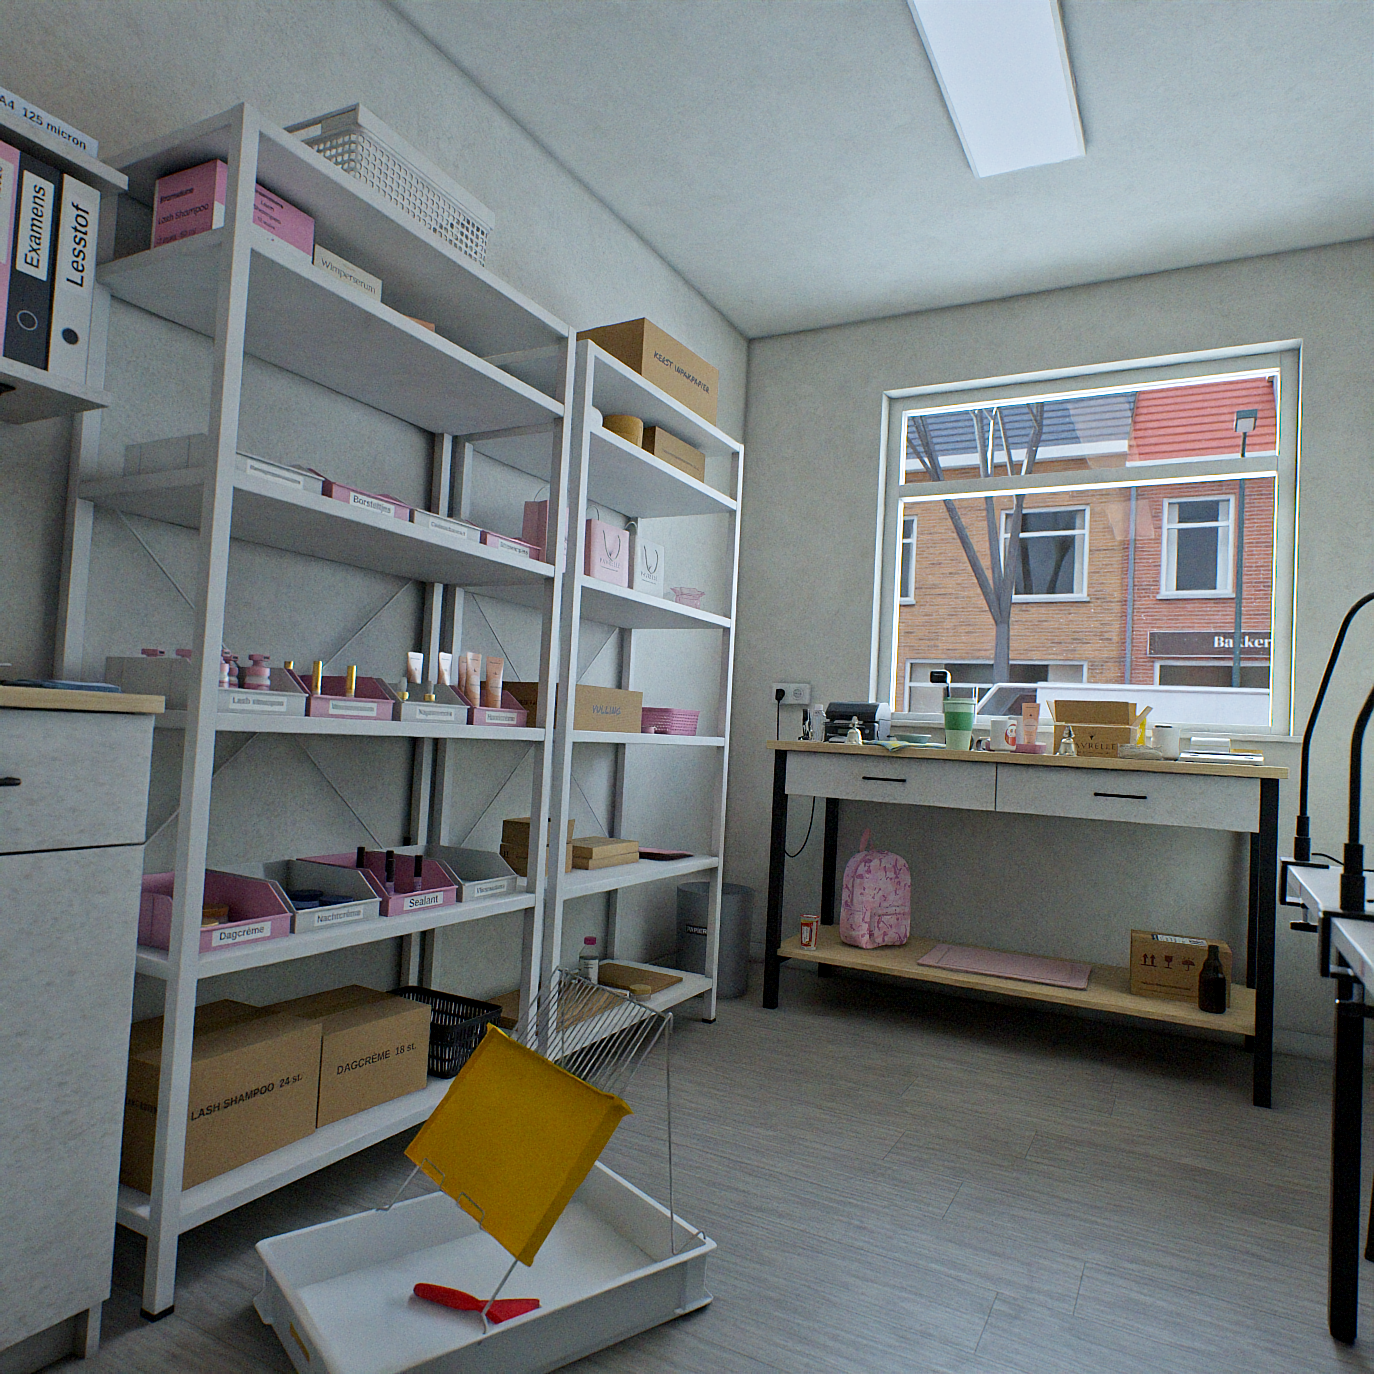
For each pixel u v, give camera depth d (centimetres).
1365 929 99.0
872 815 369.6
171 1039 142.5
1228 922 311.2
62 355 140.8
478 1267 157.0
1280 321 314.9
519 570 214.6
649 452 280.1
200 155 158.7
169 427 181.9
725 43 234.2
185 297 169.7
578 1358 137.3
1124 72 236.9
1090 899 331.2
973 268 337.5
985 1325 150.5
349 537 185.7
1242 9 215.2
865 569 377.1
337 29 214.1
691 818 373.5
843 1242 173.2
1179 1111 246.5
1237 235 307.4
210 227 157.0
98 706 127.9
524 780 280.5
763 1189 191.9
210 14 187.1
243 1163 161.1
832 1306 153.4
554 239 286.4
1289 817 305.1
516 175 270.1
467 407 220.9
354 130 174.3
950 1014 325.1
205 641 144.8
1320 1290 165.6
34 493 161.3
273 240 167.3
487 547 201.4
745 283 357.6
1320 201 286.6
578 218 296.8
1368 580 299.1
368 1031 186.3
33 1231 123.5
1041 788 283.6
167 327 181.1
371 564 217.1
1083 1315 154.6
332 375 204.7
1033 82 237.4
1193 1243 179.5
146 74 176.3
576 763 303.6
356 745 224.3
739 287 361.0
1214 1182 206.0
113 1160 132.5
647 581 286.6
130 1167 151.7
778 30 229.0
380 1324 140.9
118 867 132.0
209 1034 166.1
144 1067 151.7
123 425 174.2
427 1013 199.4
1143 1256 173.8
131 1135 152.1
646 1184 191.4
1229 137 259.5
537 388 259.9
